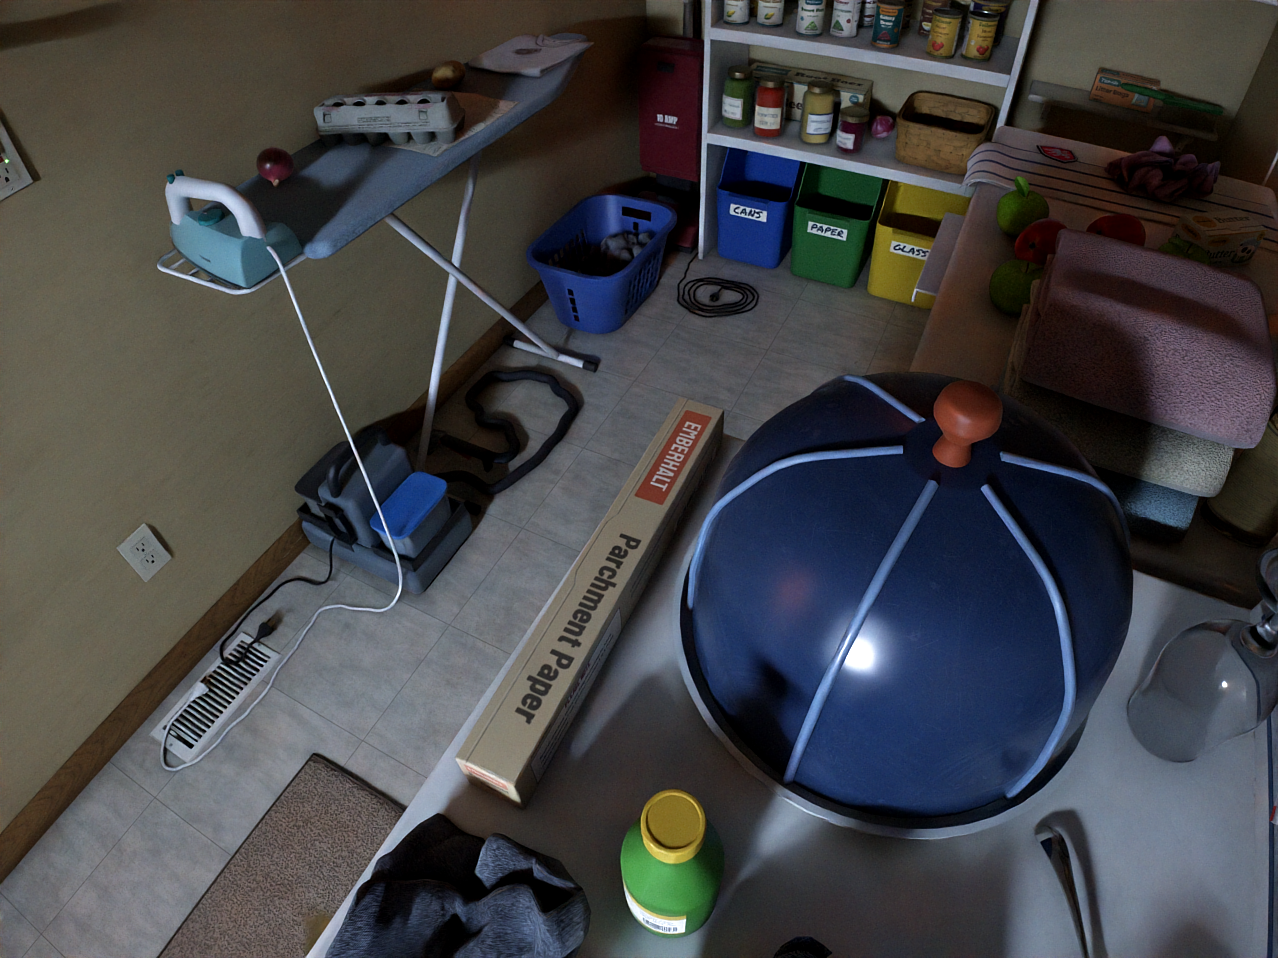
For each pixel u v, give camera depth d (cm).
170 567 147.1
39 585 121.6
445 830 48.4
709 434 69.1
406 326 191.9
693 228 265.2
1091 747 52.7
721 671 51.2
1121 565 43.5
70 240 109.4
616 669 58.6
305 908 125.0
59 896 125.5
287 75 135.2
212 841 133.6
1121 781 50.9
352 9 143.0
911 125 204.4
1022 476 43.8
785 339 233.3
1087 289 68.3
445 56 171.4
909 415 47.1
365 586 173.5
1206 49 182.2
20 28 92.1
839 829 49.7
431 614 168.0
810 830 49.8
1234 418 60.5
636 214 272.8
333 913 124.6
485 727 50.4
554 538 182.1
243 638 163.8
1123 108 194.8
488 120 146.6
